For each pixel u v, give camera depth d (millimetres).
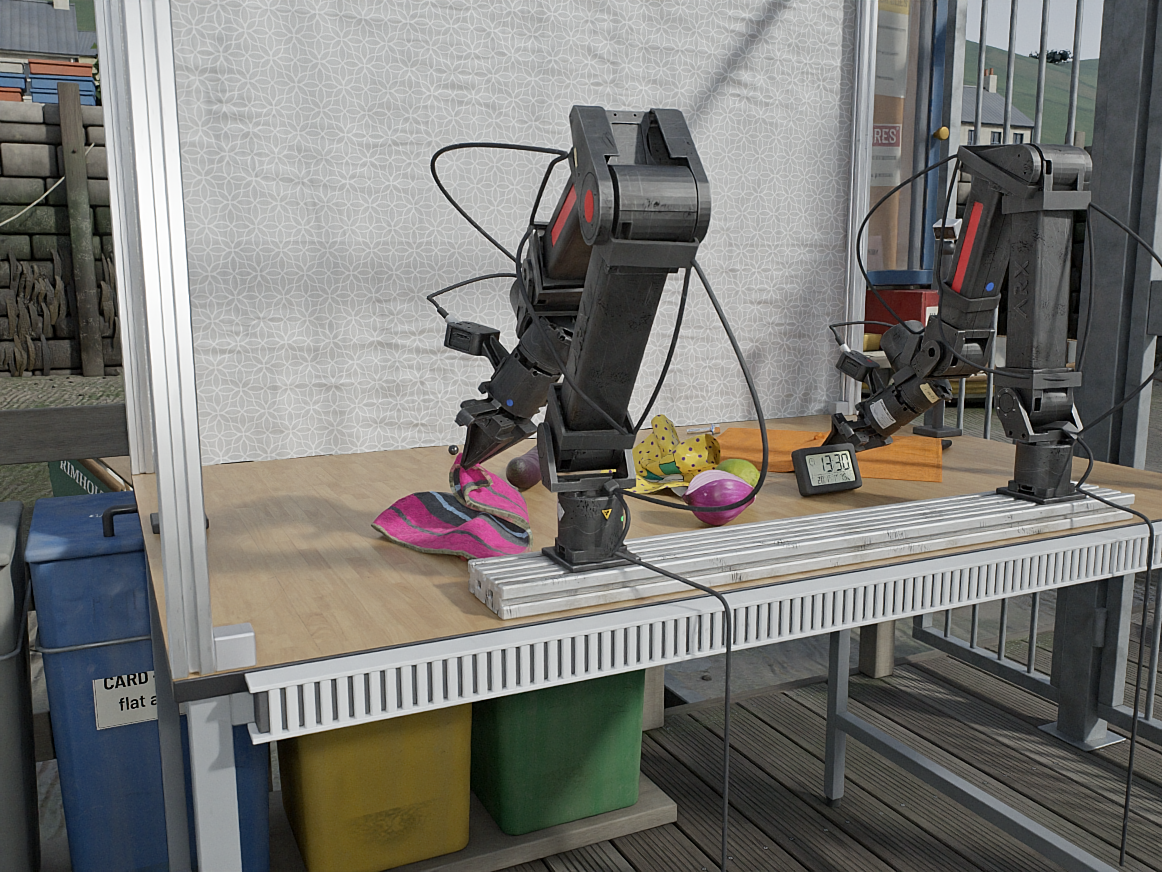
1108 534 1156
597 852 2002
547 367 1030
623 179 725
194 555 743
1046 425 1190
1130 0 2193
